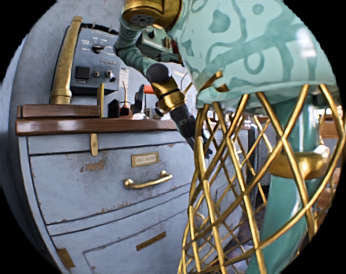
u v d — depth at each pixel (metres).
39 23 0.387
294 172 0.102
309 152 0.130
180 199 0.475
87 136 0.277
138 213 0.360
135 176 0.358
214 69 0.177
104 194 0.298
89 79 0.545
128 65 0.413
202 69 0.211
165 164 0.429
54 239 0.196
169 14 0.232
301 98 0.097
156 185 0.404
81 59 0.509
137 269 0.332
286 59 0.090
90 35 0.519
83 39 0.499
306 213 0.086
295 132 0.146
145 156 0.380
